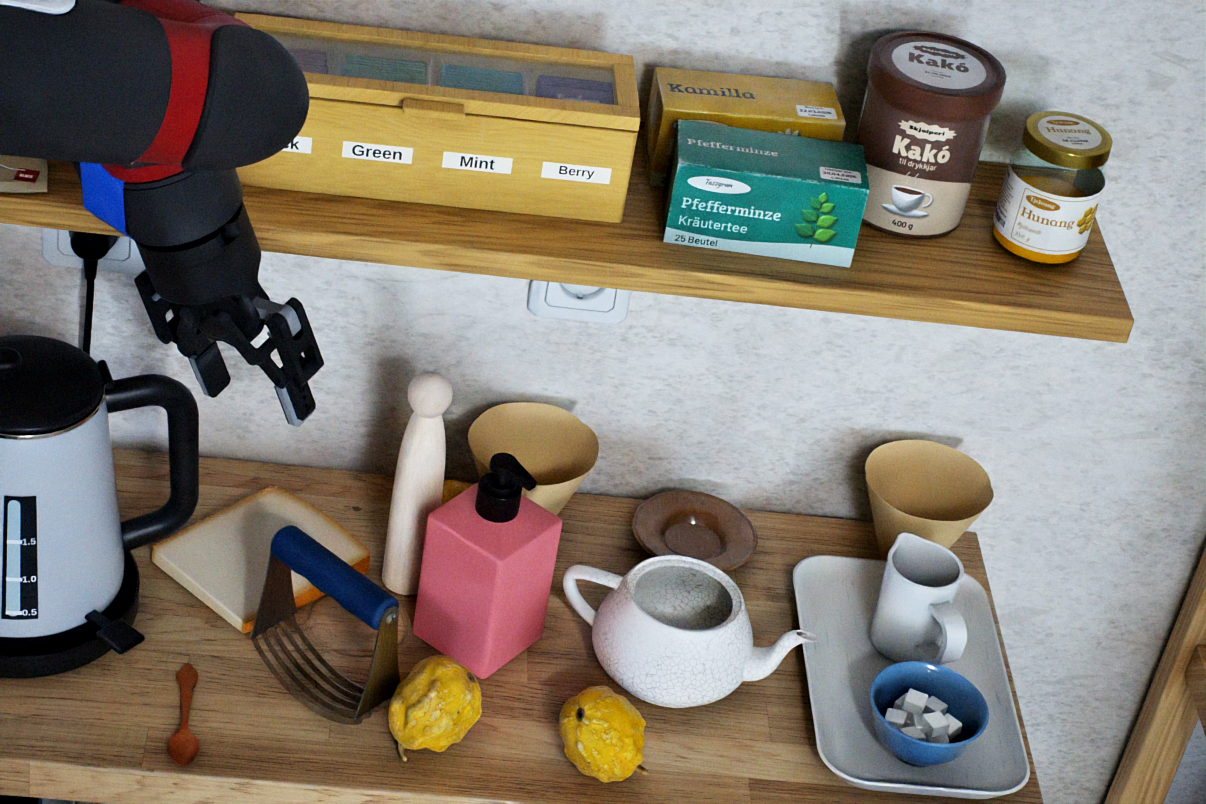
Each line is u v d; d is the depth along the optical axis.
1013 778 1.820
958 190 1.740
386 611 1.698
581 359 1.980
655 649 1.798
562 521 2.013
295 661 1.810
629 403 2.009
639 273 1.673
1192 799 2.321
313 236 1.647
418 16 1.783
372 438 2.025
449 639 1.839
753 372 1.992
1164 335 1.979
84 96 1.213
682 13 1.787
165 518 1.830
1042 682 2.220
